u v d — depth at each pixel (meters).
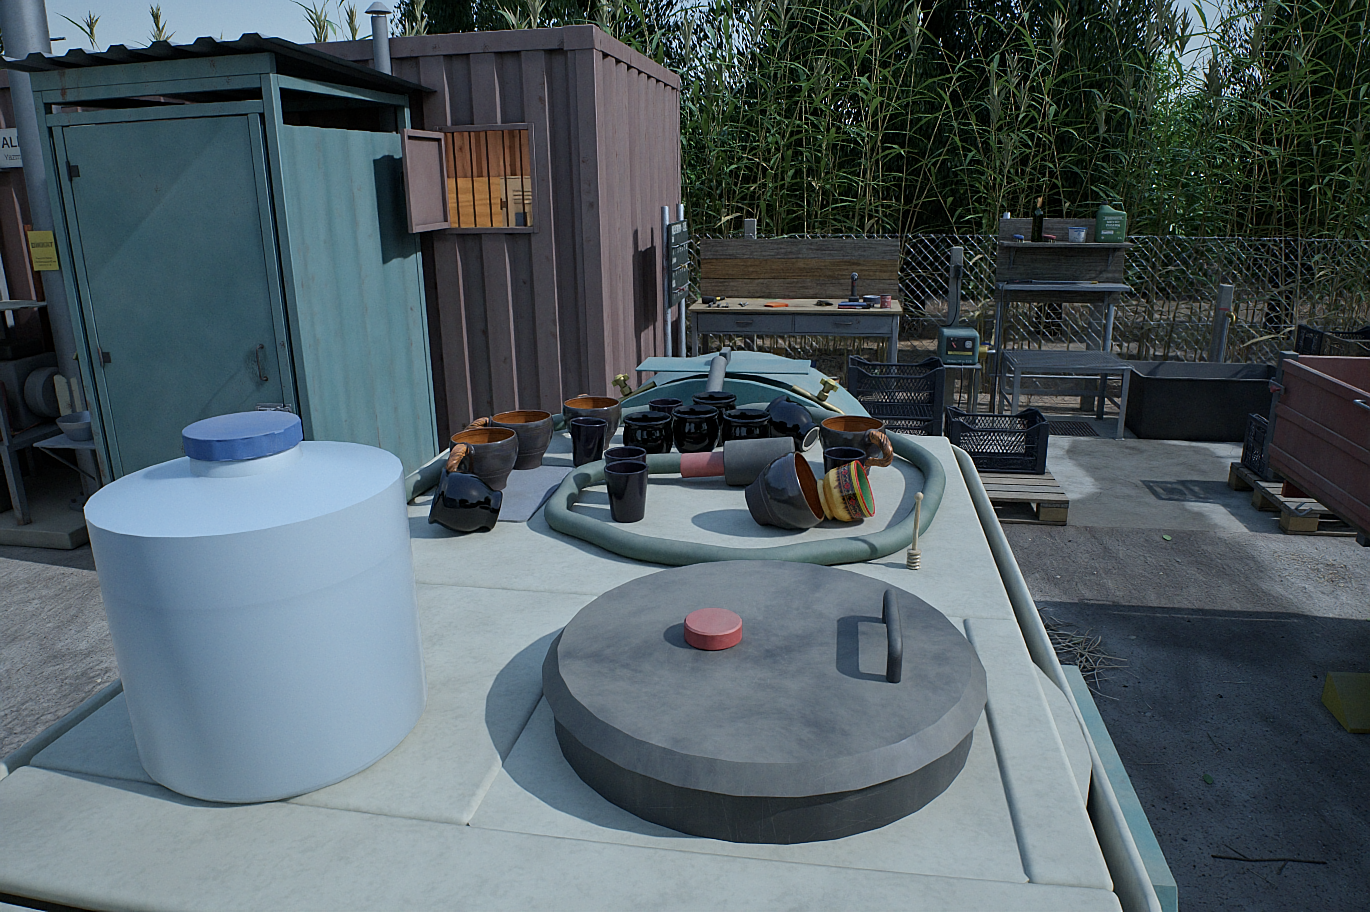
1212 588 3.979
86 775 0.839
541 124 4.626
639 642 0.938
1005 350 6.779
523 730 0.919
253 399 3.902
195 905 0.684
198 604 0.733
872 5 8.625
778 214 8.717
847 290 6.927
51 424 4.962
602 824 0.782
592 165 4.634
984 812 0.785
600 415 1.793
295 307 3.741
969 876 0.712
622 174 5.215
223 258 3.739
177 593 0.731
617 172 5.052
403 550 0.868
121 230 3.785
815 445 1.862
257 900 0.688
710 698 0.835
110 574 0.750
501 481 1.603
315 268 3.902
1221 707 3.079
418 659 0.908
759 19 7.497
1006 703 0.941
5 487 4.889
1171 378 6.067
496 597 1.205
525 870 0.722
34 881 0.706
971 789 0.816
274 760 0.784
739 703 0.826
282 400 3.878
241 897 0.691
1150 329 8.343
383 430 4.557
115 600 0.757
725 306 6.645
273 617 0.753
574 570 1.285
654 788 0.771
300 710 0.783
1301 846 2.409
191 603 0.732
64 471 5.593
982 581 1.227
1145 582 4.058
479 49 4.564
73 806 0.793
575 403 1.886
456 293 4.960
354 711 0.818
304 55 3.743
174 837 0.756
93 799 0.803
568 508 1.479
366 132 4.233
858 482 1.394
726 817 0.752
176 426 4.009
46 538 4.608
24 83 4.333
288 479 0.805
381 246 4.465
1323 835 2.445
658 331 6.343
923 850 0.742
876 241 6.789
